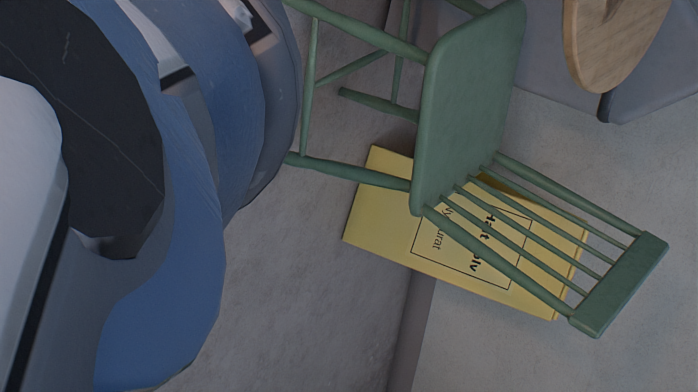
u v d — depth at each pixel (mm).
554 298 1858
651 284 2756
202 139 59
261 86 75
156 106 55
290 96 79
